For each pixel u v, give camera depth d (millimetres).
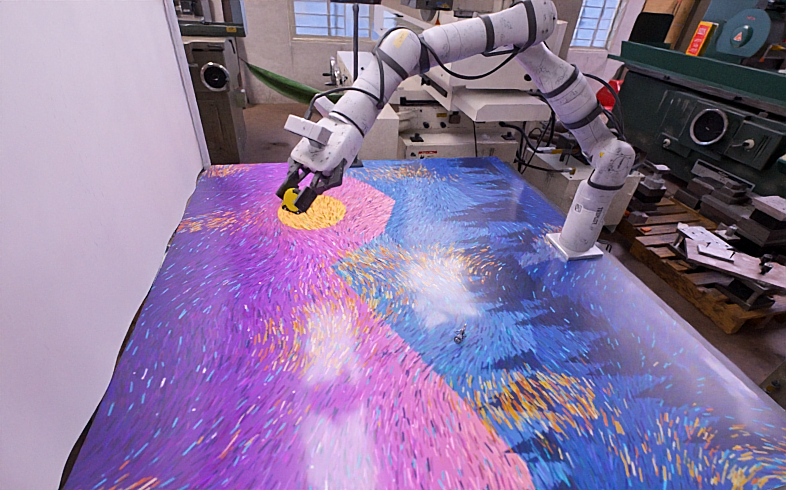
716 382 781
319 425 653
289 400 687
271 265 995
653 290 2365
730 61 3823
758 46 3257
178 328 805
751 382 791
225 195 1278
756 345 2040
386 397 705
